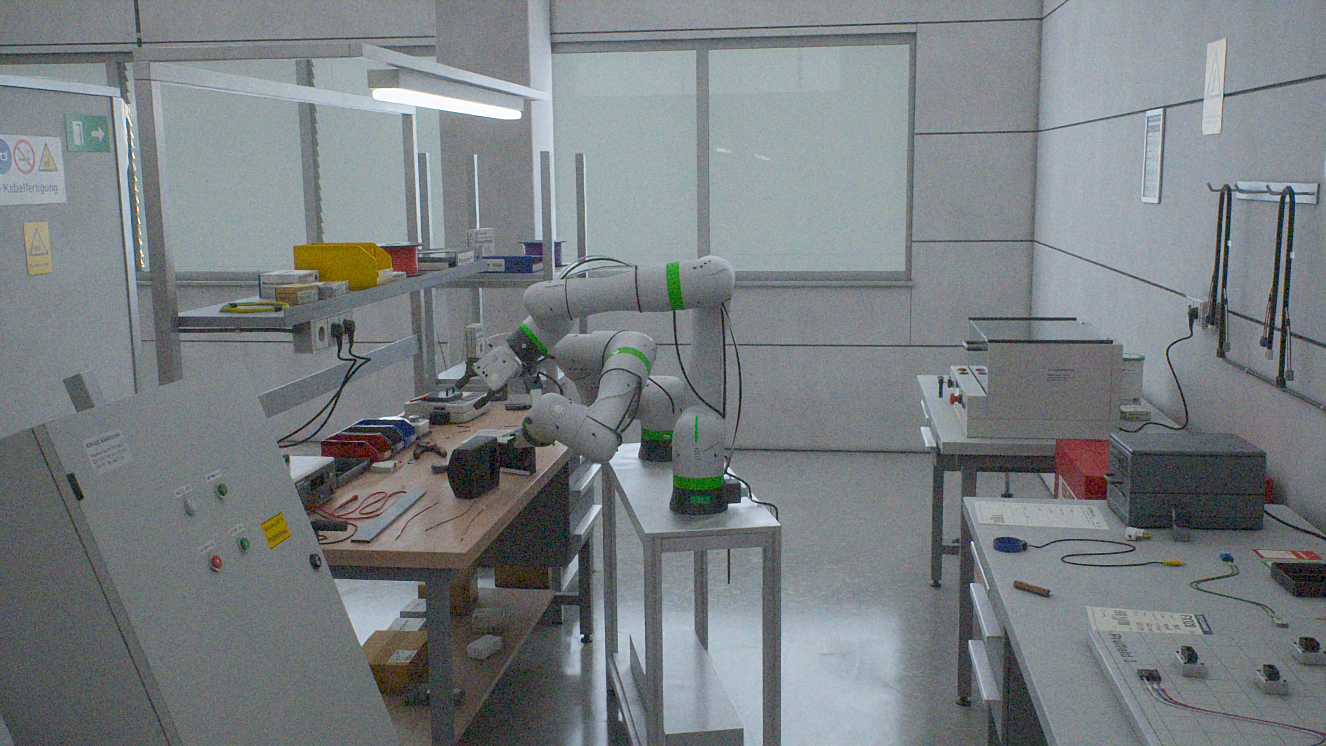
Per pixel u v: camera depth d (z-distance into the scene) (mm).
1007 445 3889
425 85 3167
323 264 3480
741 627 4797
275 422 8250
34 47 8057
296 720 2130
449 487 3418
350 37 7772
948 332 7566
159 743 1837
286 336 8143
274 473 2335
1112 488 3100
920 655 4504
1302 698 1947
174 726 1831
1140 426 4110
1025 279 7456
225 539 2110
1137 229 4850
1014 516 3067
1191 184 4121
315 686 2223
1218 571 2640
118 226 5474
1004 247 7443
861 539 5918
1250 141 3542
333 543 2913
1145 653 2128
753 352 7746
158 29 7928
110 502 1859
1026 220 7401
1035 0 7201
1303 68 3151
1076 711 1970
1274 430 3321
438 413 4265
